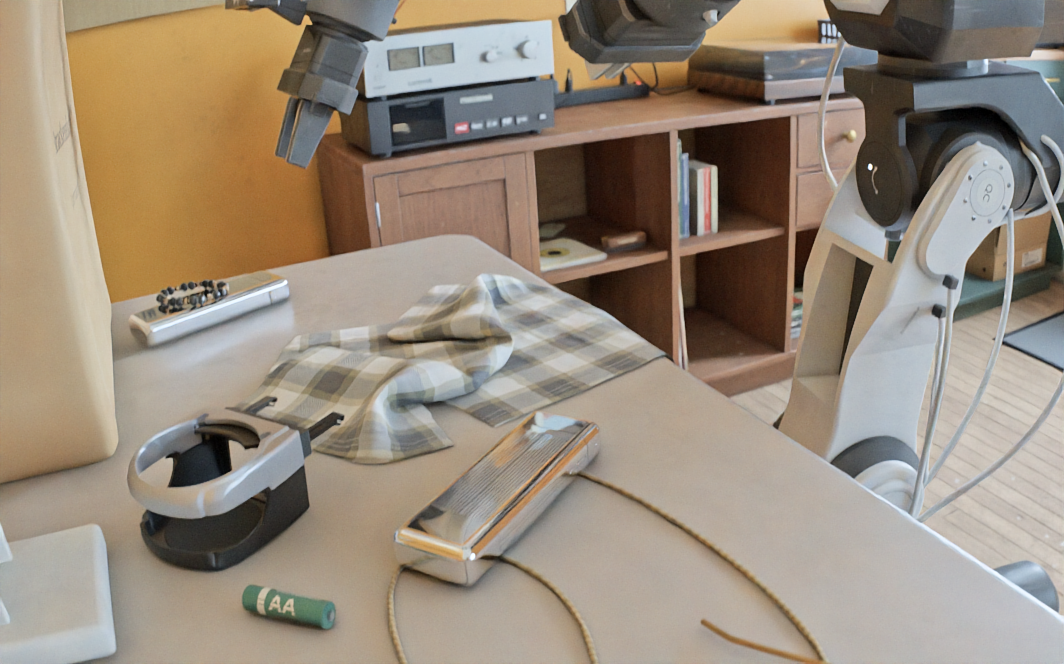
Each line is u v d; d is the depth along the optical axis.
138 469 0.502
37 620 0.409
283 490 0.517
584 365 0.713
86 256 0.674
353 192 1.953
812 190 2.380
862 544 0.477
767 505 0.521
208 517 0.532
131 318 0.816
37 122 0.520
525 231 2.052
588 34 0.686
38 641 0.395
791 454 0.572
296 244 2.298
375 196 1.877
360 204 1.916
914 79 0.802
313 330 0.821
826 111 2.330
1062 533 1.782
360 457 0.597
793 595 0.444
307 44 0.835
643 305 2.434
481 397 0.672
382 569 0.488
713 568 0.471
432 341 0.765
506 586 0.469
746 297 2.636
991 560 1.741
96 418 0.596
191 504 0.471
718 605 0.443
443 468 0.586
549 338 0.767
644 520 0.518
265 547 0.510
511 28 1.897
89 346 0.585
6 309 0.547
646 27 0.671
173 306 0.828
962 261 0.848
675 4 0.624
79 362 0.579
